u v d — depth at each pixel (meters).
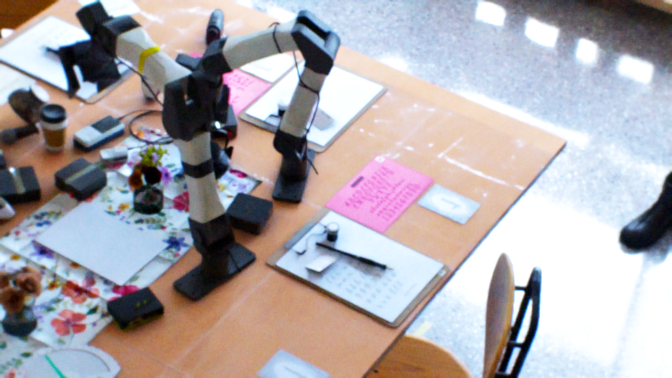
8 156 3.640
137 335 3.221
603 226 4.794
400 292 3.374
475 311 4.456
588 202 4.879
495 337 3.411
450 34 5.557
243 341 3.231
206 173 3.241
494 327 3.463
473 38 5.549
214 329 3.251
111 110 3.808
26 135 3.666
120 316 3.221
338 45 3.430
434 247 3.506
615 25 5.684
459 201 3.637
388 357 3.688
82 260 3.374
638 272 4.641
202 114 3.195
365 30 5.536
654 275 4.636
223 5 4.209
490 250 4.666
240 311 3.299
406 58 5.420
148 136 3.737
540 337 4.394
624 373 4.311
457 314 4.440
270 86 3.937
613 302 4.531
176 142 3.219
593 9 5.757
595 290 4.565
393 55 5.428
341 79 3.974
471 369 4.276
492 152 3.795
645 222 4.741
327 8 5.628
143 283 3.340
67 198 3.537
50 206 3.511
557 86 5.357
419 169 3.722
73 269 3.358
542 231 4.753
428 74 5.354
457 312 4.447
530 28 5.627
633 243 4.715
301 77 3.453
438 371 3.666
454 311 4.449
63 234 3.434
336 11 5.617
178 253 3.422
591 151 5.085
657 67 5.492
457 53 5.467
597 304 4.519
